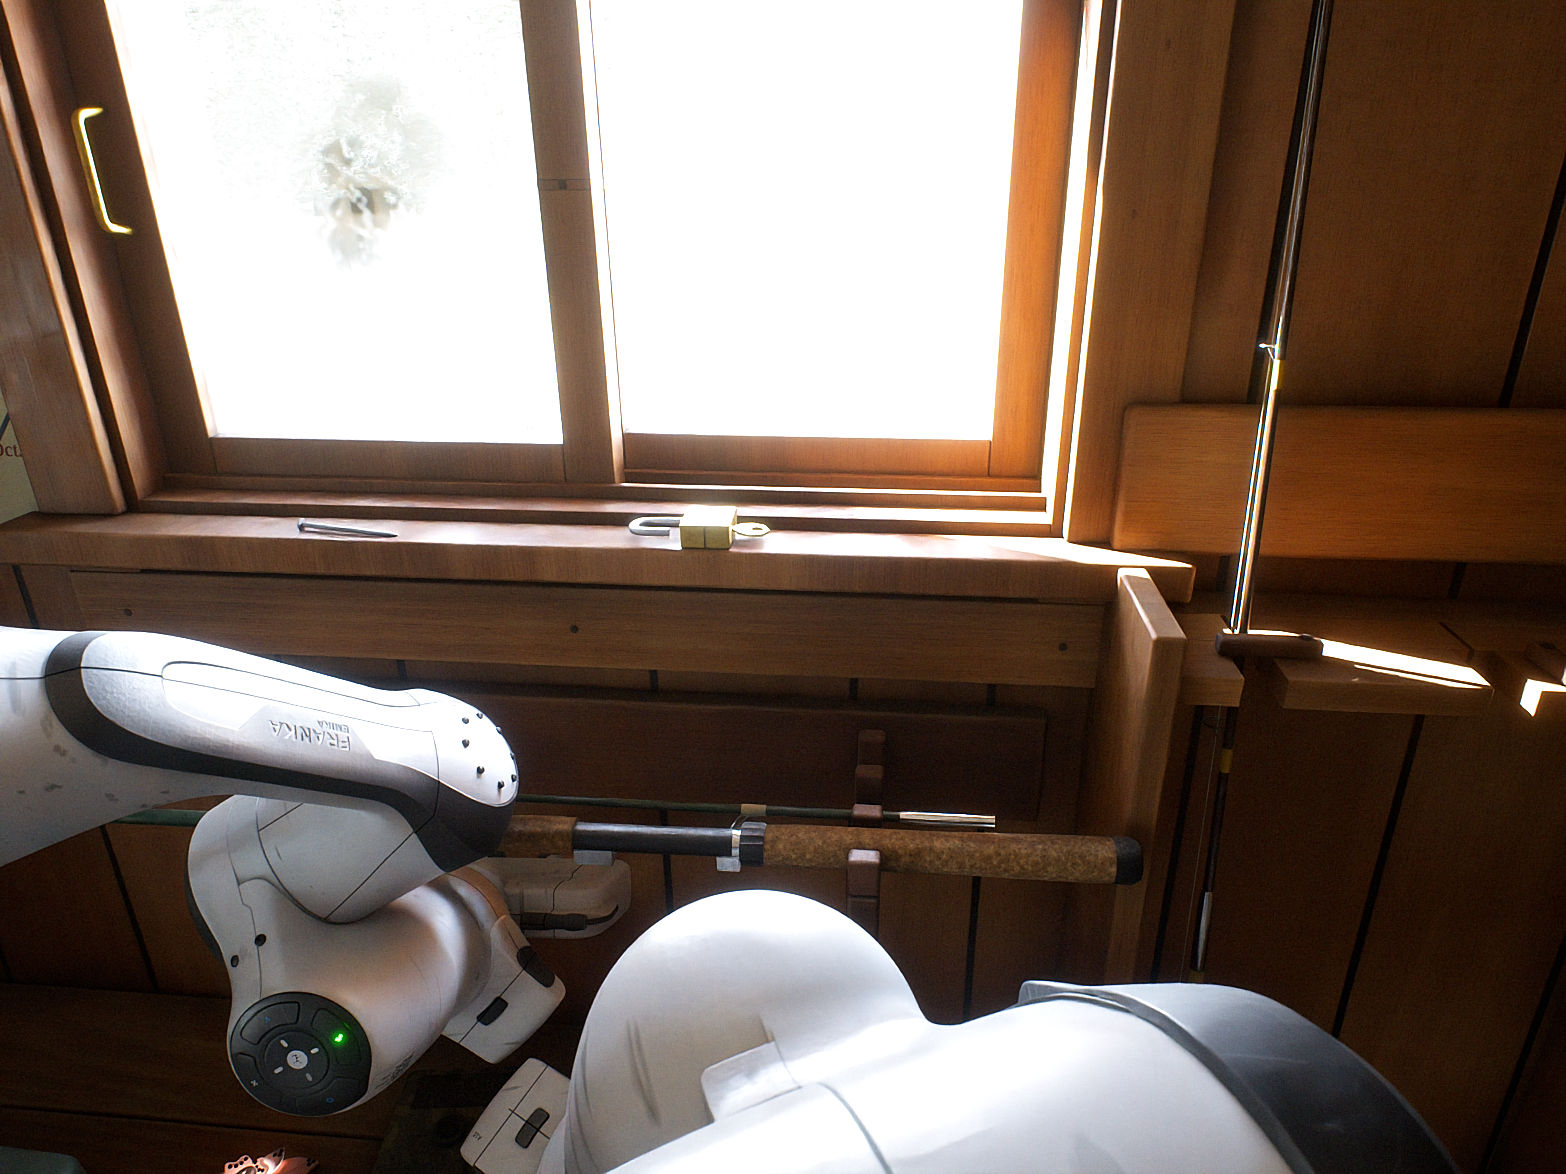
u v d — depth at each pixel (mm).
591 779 789
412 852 524
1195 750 753
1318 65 527
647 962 260
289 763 441
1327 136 588
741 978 249
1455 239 603
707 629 725
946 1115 173
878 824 617
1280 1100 174
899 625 709
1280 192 602
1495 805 746
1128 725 608
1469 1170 887
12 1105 846
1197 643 618
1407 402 641
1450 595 687
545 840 612
